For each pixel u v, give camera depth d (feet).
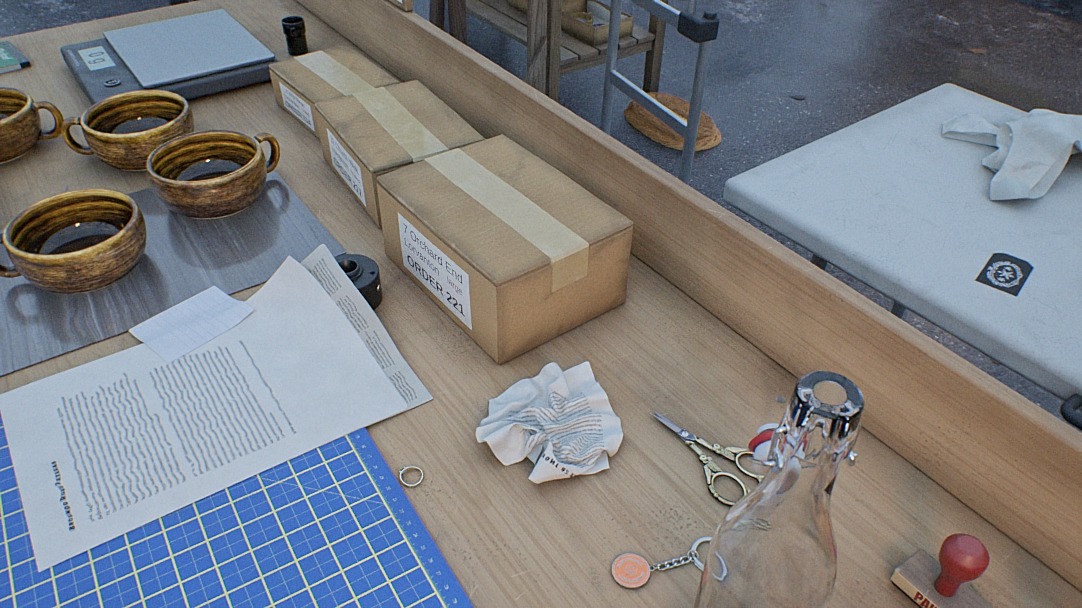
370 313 2.572
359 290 2.609
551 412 2.290
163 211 3.130
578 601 1.903
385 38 4.045
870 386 2.243
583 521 2.074
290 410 2.328
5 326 2.608
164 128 3.270
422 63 3.806
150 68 3.822
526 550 2.006
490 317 2.420
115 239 2.663
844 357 2.284
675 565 1.969
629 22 9.442
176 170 3.218
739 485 2.167
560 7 8.583
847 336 2.247
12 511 2.058
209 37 4.118
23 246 2.779
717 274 2.606
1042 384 3.084
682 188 2.633
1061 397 3.046
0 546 1.980
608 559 1.990
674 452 2.252
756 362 2.534
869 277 3.539
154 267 2.857
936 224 3.730
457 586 1.913
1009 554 2.015
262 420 2.297
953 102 4.710
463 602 1.882
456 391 2.421
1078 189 3.983
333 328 2.559
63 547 1.976
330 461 2.195
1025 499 1.966
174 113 3.556
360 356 2.495
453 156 2.839
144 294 2.742
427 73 3.801
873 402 2.256
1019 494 1.975
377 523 2.045
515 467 2.204
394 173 2.748
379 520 2.052
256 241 2.986
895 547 2.026
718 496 2.123
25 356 2.503
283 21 4.234
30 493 2.099
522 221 2.533
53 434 2.249
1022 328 3.176
